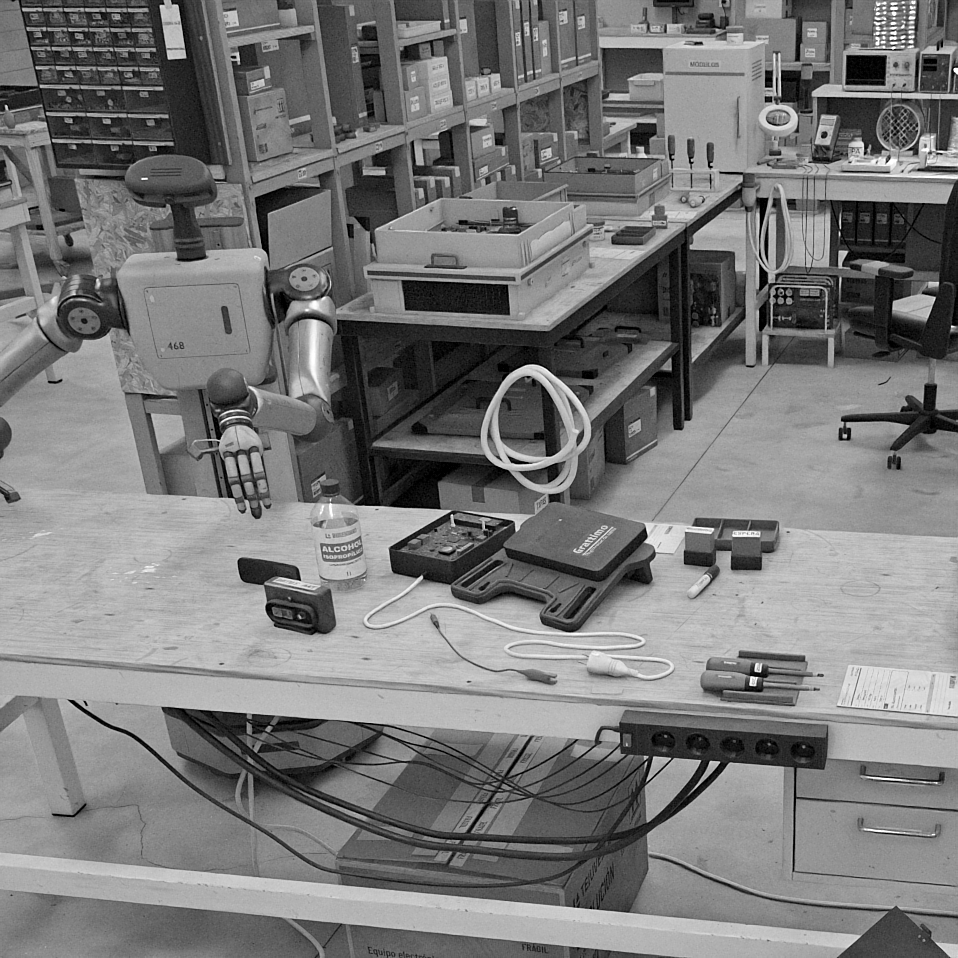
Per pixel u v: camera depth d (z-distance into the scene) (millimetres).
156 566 2812
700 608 2619
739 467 5643
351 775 3726
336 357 4724
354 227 4923
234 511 3055
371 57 5123
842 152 6729
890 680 2372
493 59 5824
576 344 5663
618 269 5006
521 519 2996
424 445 4808
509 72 5772
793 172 6326
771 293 6655
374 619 2597
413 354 5523
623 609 2619
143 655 2486
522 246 4411
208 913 3232
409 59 5152
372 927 2868
